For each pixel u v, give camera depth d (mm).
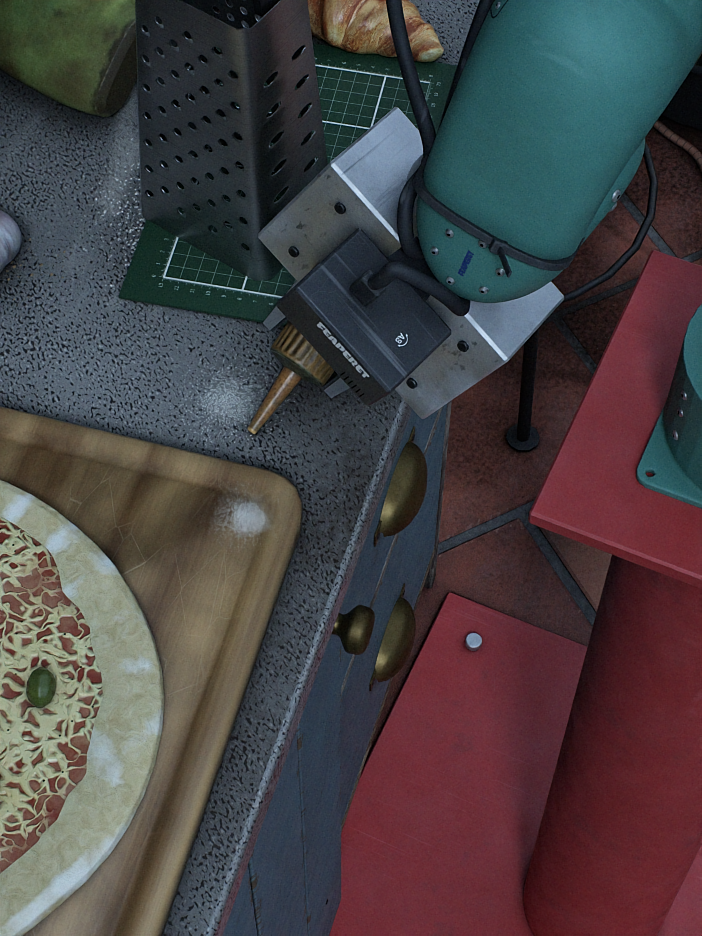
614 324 2121
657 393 1020
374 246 791
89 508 935
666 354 1036
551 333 2113
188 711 871
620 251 2186
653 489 981
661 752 1228
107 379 1010
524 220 714
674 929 1690
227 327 1032
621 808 1331
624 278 2161
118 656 871
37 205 1085
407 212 766
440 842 1738
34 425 966
